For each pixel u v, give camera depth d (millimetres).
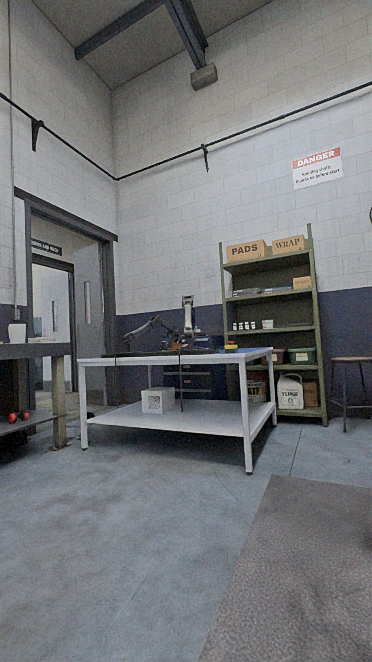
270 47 3376
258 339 3340
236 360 1812
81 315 4395
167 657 761
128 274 4206
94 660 764
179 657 760
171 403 2639
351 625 809
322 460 1912
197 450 2212
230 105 3576
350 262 2955
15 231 2867
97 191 3993
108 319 4105
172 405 2653
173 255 3880
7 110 2886
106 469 1958
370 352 2857
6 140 2853
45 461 2160
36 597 969
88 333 4285
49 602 947
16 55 3022
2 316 2689
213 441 2392
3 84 2868
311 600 892
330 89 3080
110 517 1402
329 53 3094
